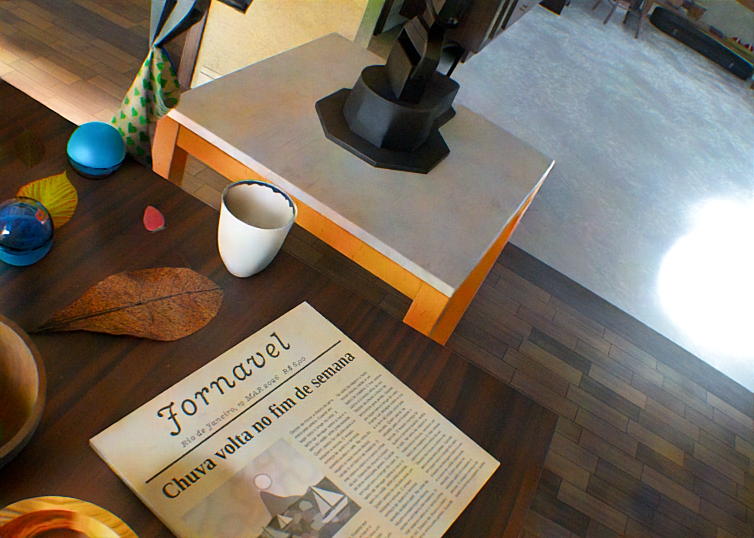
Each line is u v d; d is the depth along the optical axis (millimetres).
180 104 973
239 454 618
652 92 4341
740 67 5749
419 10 3411
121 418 609
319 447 653
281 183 933
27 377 561
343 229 925
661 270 2699
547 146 3121
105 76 2349
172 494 567
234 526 566
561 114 3458
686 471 1929
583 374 2082
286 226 730
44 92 2170
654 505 1793
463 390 781
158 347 680
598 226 2761
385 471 659
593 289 2426
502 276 2291
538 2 4544
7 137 817
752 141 4511
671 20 5735
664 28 5789
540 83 3668
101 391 621
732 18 5866
